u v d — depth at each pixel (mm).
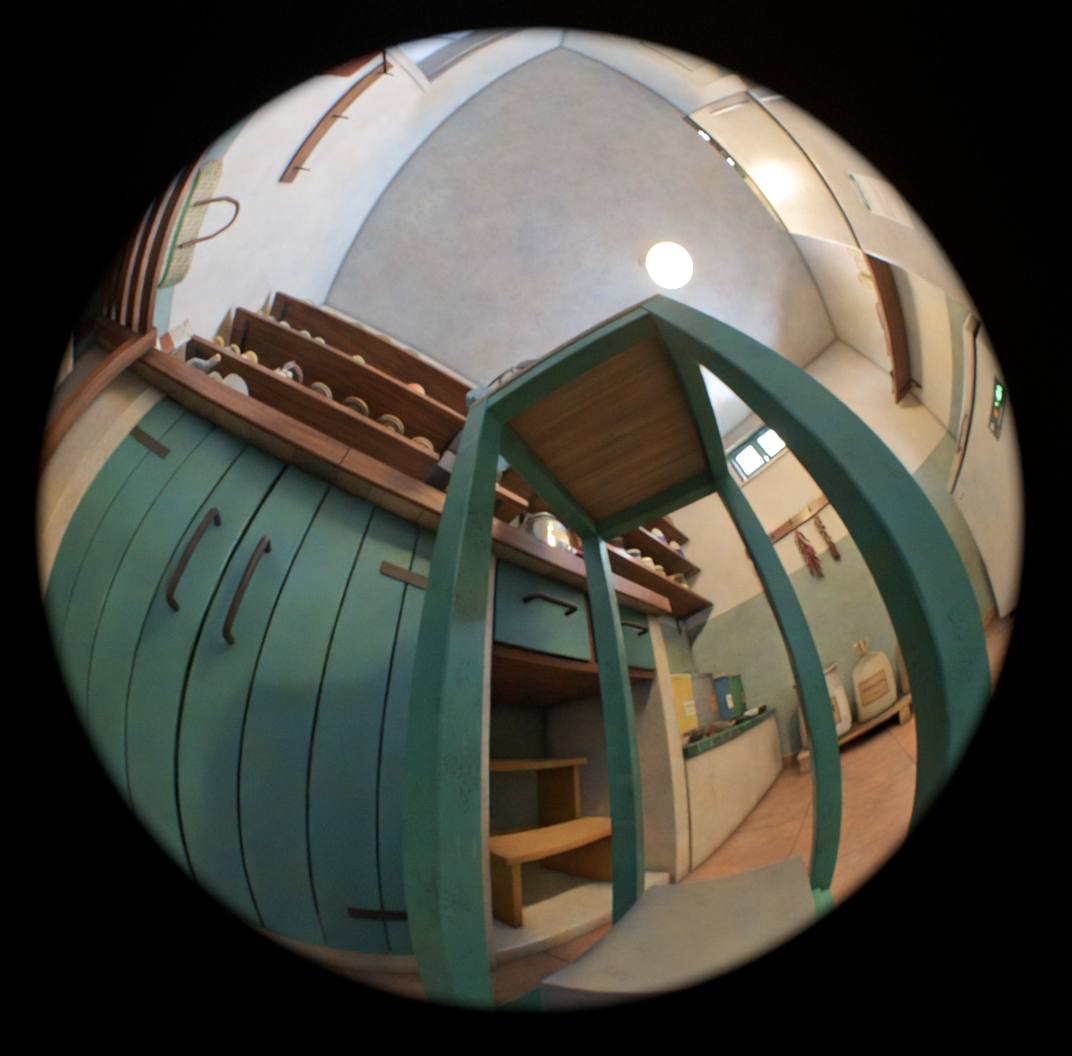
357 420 833
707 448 420
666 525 2161
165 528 208
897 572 57
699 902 85
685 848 387
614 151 793
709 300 1524
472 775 139
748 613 1683
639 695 737
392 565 450
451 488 296
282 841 117
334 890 101
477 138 732
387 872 164
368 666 342
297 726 235
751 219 957
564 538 1215
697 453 468
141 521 175
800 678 238
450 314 1677
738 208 924
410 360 1248
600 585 503
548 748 883
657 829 455
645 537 1775
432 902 64
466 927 55
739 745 782
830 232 331
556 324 1760
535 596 568
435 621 197
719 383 2007
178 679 148
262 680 236
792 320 1468
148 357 178
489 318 1718
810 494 1552
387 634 386
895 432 962
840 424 94
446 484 702
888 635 776
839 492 97
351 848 166
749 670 1498
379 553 448
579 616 662
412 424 1187
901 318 473
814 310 1332
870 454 77
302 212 573
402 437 915
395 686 350
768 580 332
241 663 227
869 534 77
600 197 1079
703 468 492
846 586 1146
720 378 201
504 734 847
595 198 1087
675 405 404
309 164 327
